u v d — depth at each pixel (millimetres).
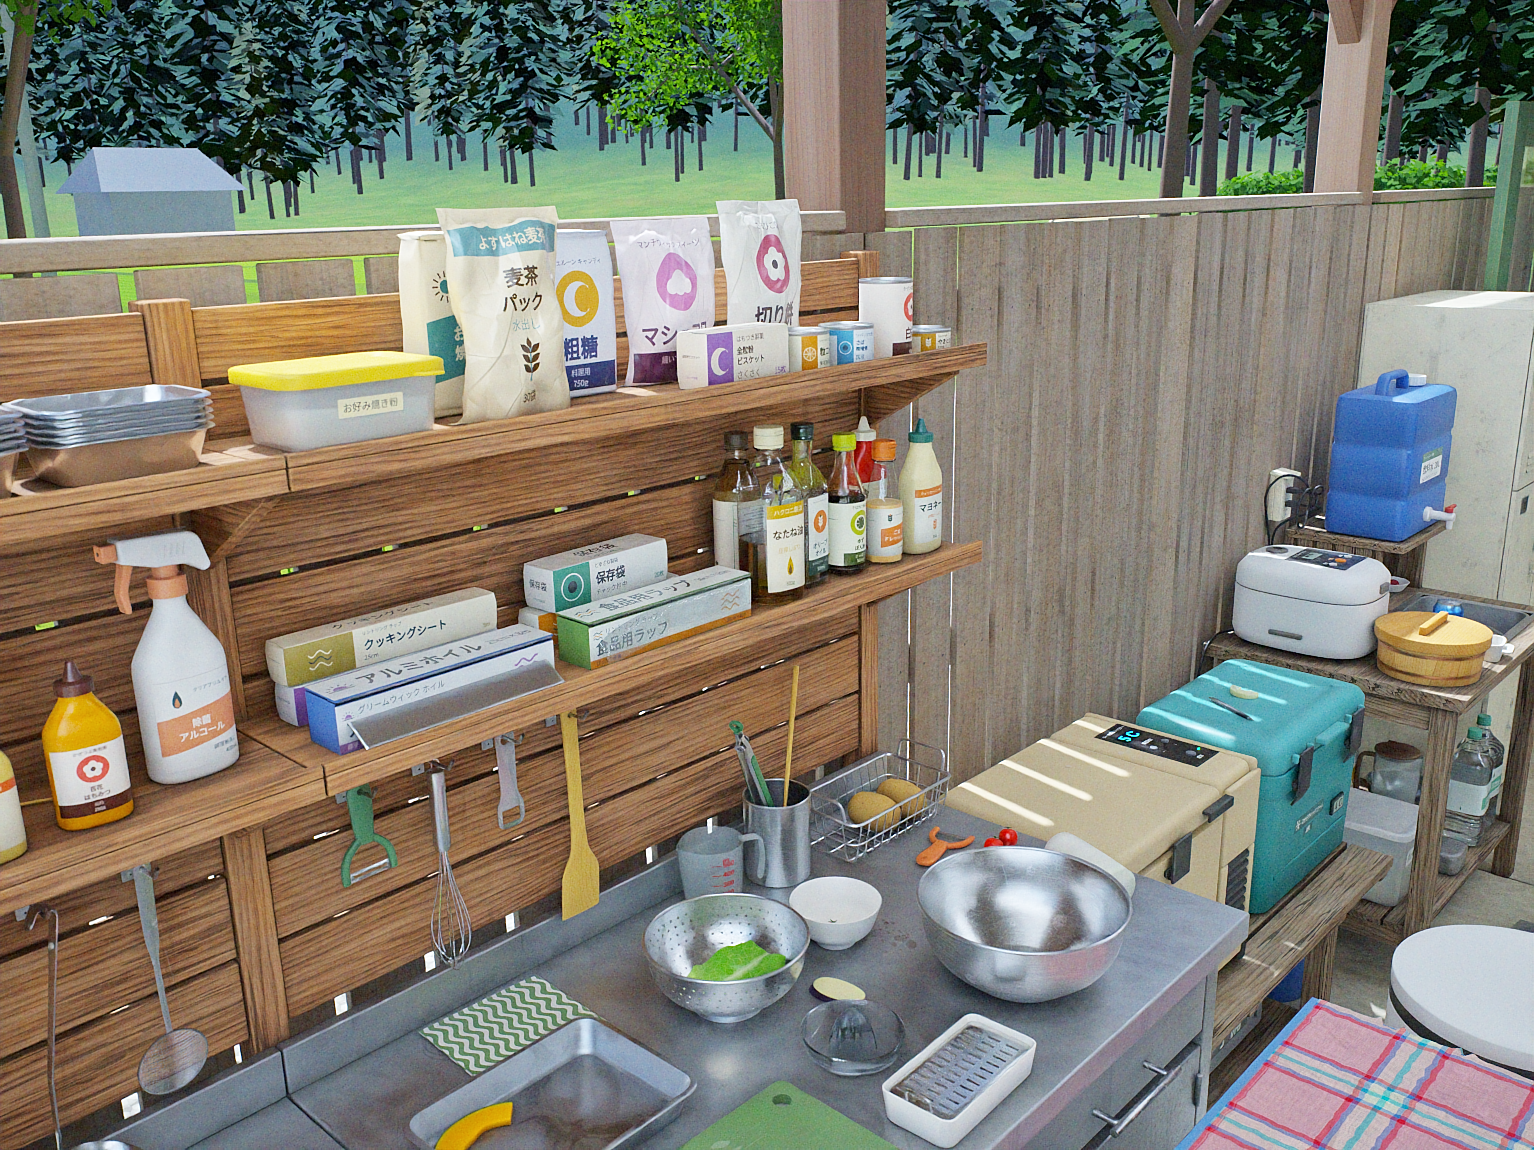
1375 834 3137
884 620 2312
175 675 1234
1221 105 47819
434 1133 1432
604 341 1577
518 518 1698
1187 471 3072
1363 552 3385
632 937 1824
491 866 1706
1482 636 2939
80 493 1061
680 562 1858
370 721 1328
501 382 1384
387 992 1604
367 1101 1502
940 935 1627
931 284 2242
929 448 1978
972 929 1781
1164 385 2916
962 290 2315
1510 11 39769
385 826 1577
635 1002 1676
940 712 2492
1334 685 2882
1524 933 2074
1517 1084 1704
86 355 1242
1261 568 3152
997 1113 1461
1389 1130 1628
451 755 1629
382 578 1515
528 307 1391
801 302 1946
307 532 1437
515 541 1643
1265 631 3163
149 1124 1396
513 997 1685
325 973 1552
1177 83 18339
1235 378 3172
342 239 1457
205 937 1433
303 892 1511
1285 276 3278
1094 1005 1650
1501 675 3034
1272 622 3145
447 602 1513
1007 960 1570
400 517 1518
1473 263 4328
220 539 1295
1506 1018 1859
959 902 1794
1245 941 2519
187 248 1338
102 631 1297
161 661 1227
